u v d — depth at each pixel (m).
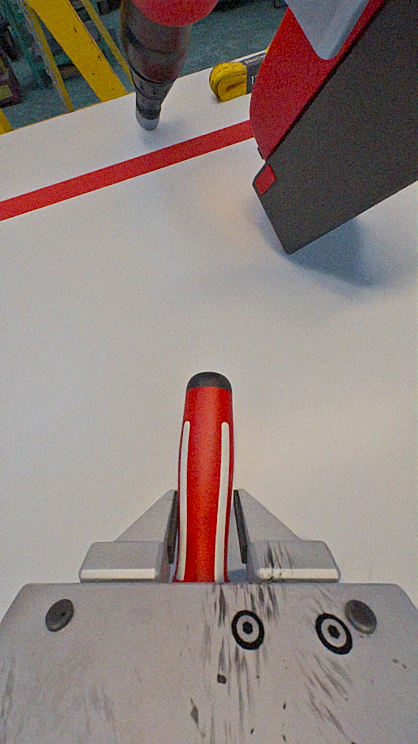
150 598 0.067
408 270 0.179
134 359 0.177
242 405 0.155
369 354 0.158
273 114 0.139
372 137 0.111
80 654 0.058
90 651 0.058
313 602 0.065
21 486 0.151
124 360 0.178
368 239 0.195
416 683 0.052
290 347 0.166
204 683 0.053
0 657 0.058
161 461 0.147
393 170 0.111
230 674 0.054
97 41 2.633
